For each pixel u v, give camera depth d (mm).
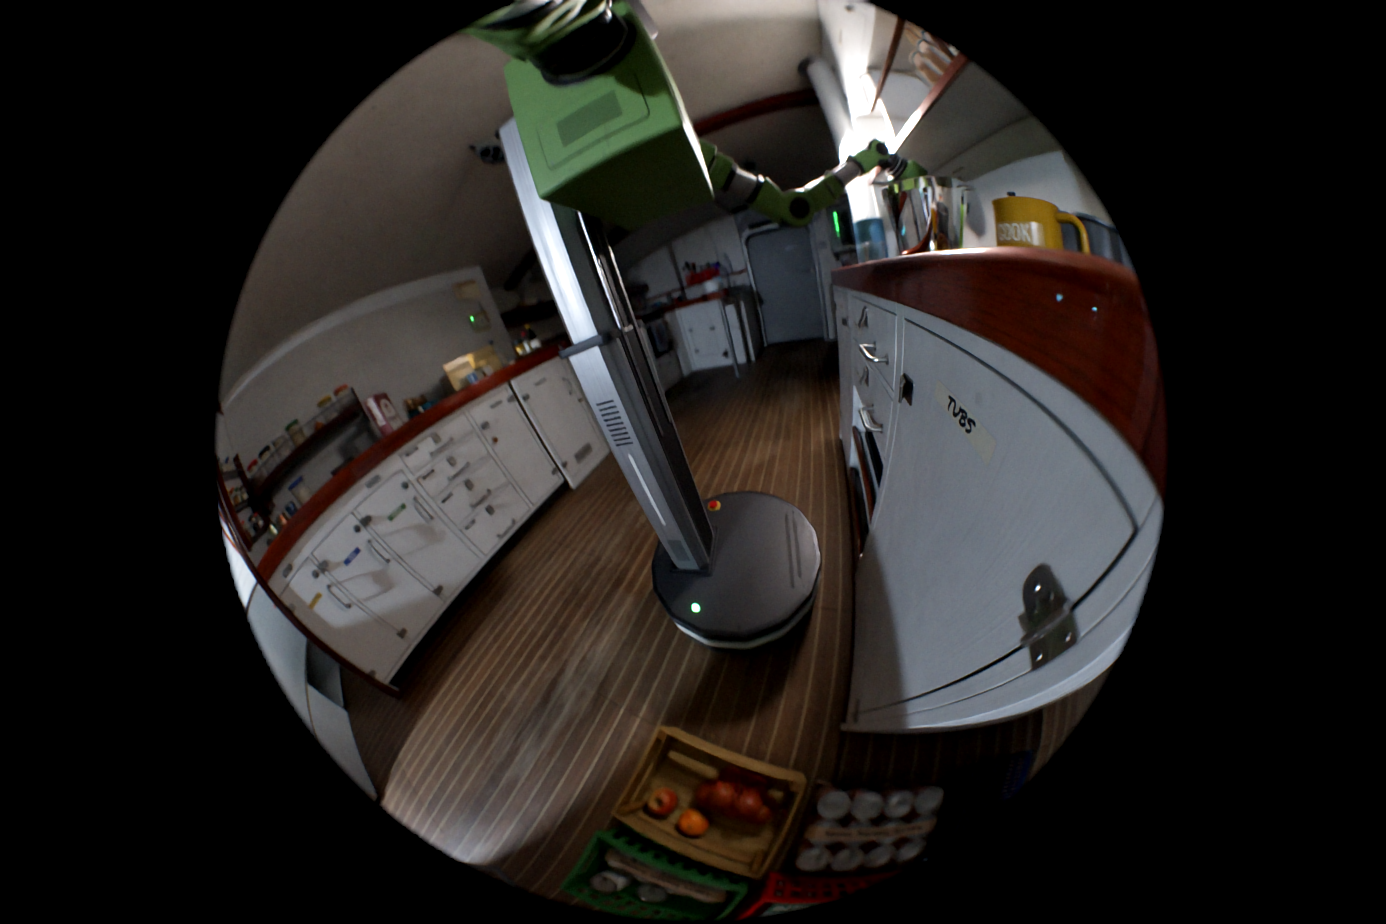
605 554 1181
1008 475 109
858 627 529
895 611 304
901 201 330
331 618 375
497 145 552
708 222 2906
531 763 410
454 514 1051
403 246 745
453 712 526
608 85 122
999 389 116
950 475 198
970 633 117
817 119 858
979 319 122
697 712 543
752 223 2757
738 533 780
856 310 606
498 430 1305
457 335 1424
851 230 2237
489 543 1211
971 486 158
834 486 1135
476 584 1135
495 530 1254
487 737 465
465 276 1393
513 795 294
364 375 881
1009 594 88
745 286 2949
